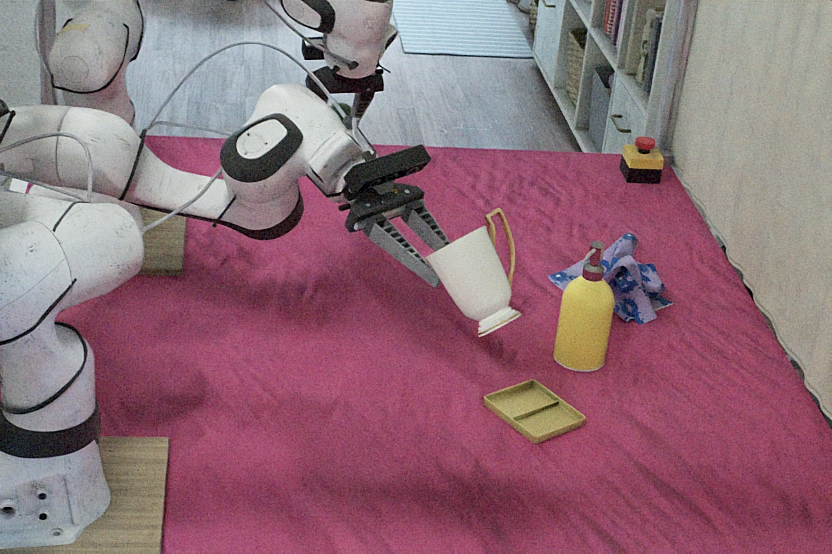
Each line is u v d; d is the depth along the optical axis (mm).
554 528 1904
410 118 4950
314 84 2320
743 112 2599
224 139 2910
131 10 2348
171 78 5082
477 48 5606
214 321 2289
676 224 2744
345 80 2304
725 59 2696
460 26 5819
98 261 1676
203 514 1867
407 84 5227
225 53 5344
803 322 2307
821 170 2239
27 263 1615
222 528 1845
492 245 1830
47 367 1686
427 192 2774
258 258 2484
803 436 2146
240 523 1857
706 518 1951
